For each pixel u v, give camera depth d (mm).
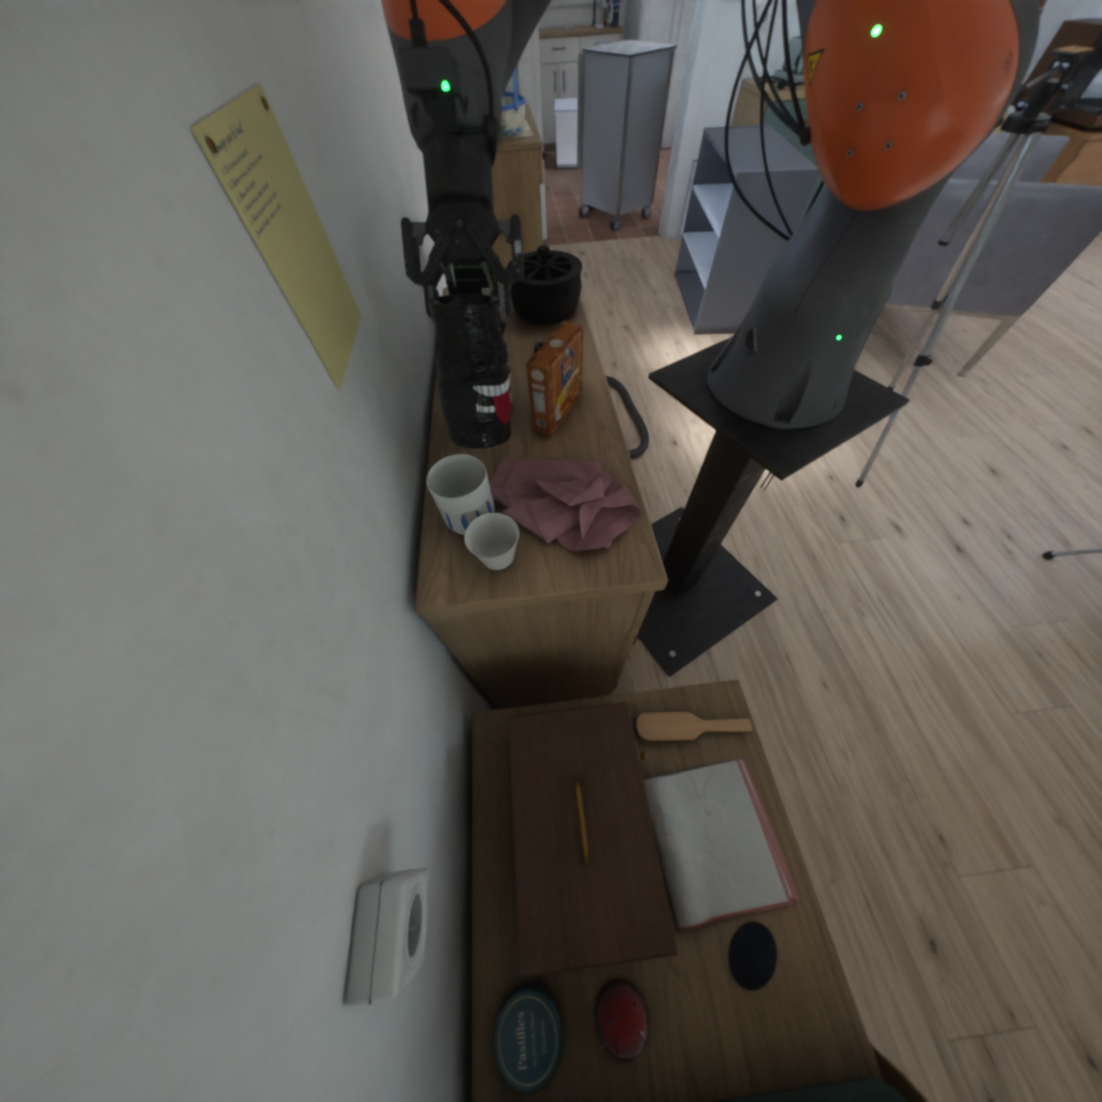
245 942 221
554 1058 510
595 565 540
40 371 156
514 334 865
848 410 691
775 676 1218
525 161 1913
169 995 178
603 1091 515
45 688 147
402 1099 374
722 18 2139
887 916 916
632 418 1890
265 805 246
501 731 755
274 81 351
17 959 132
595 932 501
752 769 706
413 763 494
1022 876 946
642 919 506
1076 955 871
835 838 998
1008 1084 779
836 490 1606
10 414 146
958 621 1291
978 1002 839
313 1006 269
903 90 361
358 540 413
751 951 579
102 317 182
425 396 761
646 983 567
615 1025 520
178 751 195
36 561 148
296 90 389
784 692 1192
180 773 194
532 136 1916
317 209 405
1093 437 1713
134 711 177
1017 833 990
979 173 1770
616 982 561
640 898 517
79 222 177
